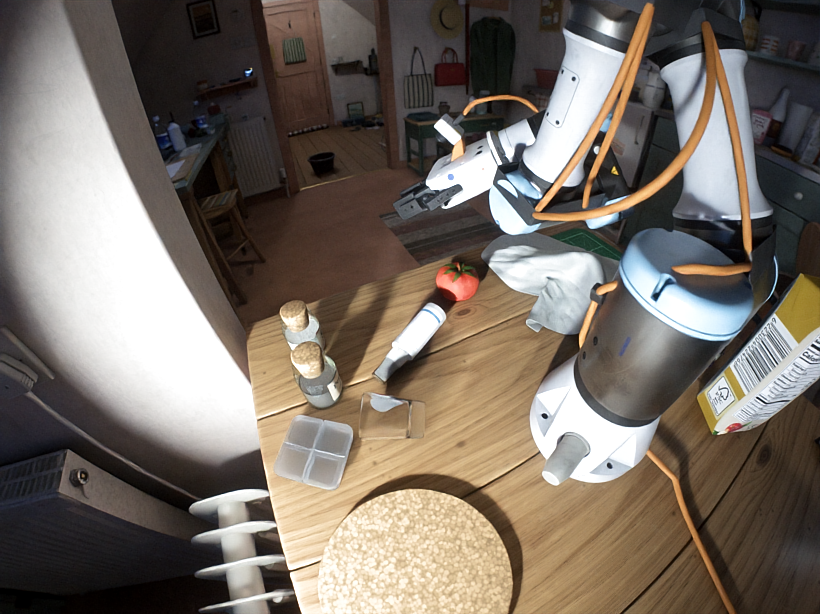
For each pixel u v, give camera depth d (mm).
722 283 134
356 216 2263
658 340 151
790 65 738
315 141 4158
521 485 251
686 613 140
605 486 237
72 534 296
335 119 4866
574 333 368
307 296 1631
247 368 407
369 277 1719
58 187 169
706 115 111
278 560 339
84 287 225
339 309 436
